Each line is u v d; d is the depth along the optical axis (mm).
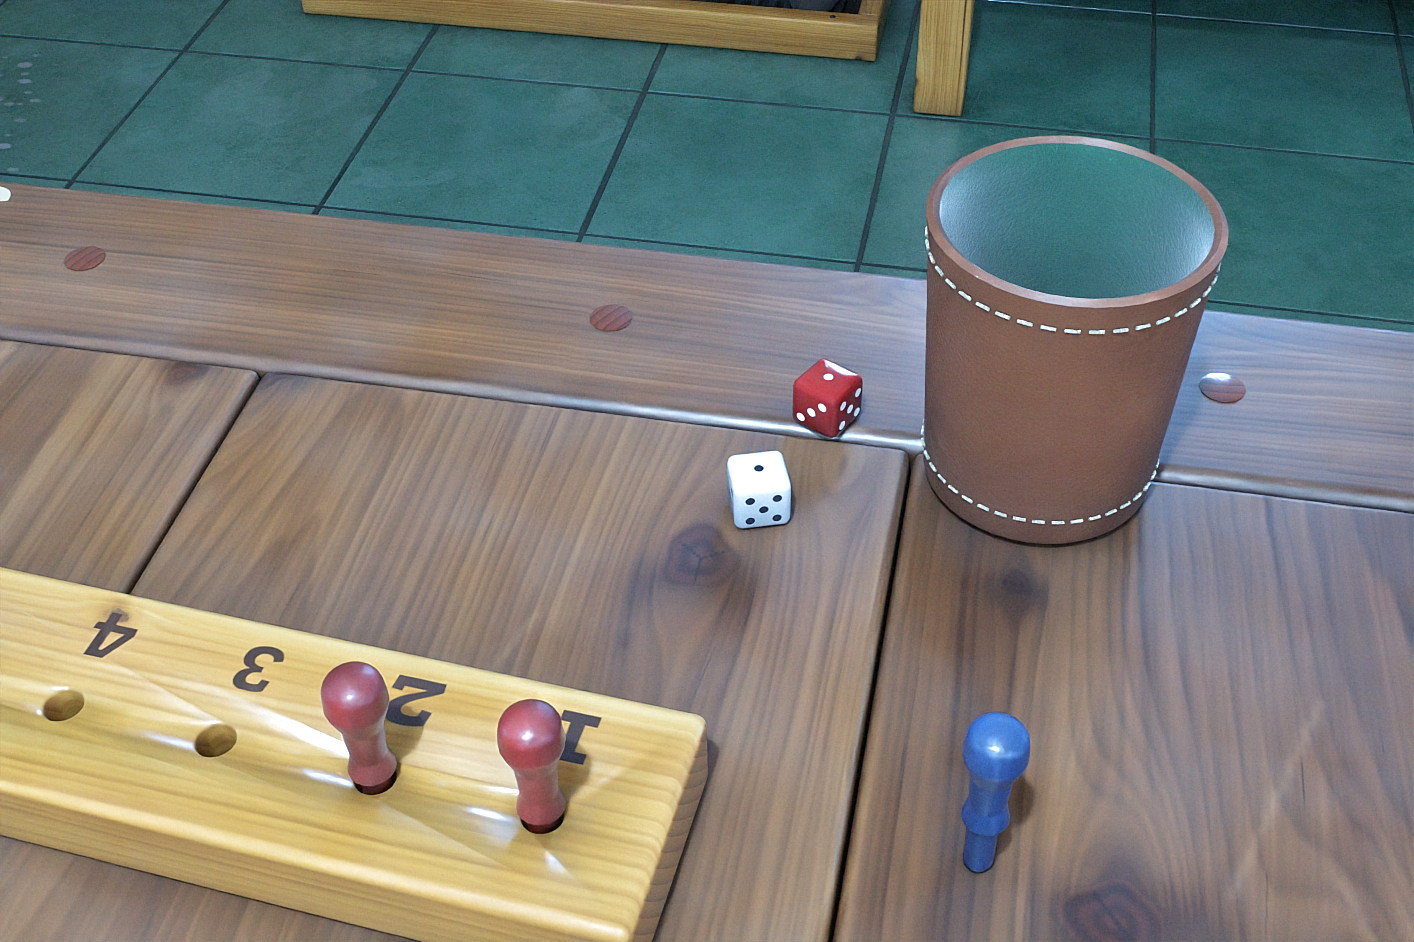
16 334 536
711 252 1849
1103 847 386
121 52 2202
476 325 532
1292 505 466
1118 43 2171
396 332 530
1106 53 2152
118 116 2084
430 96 2103
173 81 2144
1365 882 377
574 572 452
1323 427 490
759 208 1909
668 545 459
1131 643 431
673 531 463
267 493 477
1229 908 373
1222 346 518
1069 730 411
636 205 1918
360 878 357
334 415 502
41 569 457
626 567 453
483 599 446
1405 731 408
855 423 495
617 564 454
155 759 379
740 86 2107
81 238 572
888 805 396
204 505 474
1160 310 396
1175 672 423
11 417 504
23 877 385
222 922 375
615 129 2038
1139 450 436
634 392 507
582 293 543
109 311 541
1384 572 447
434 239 567
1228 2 2247
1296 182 1930
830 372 487
